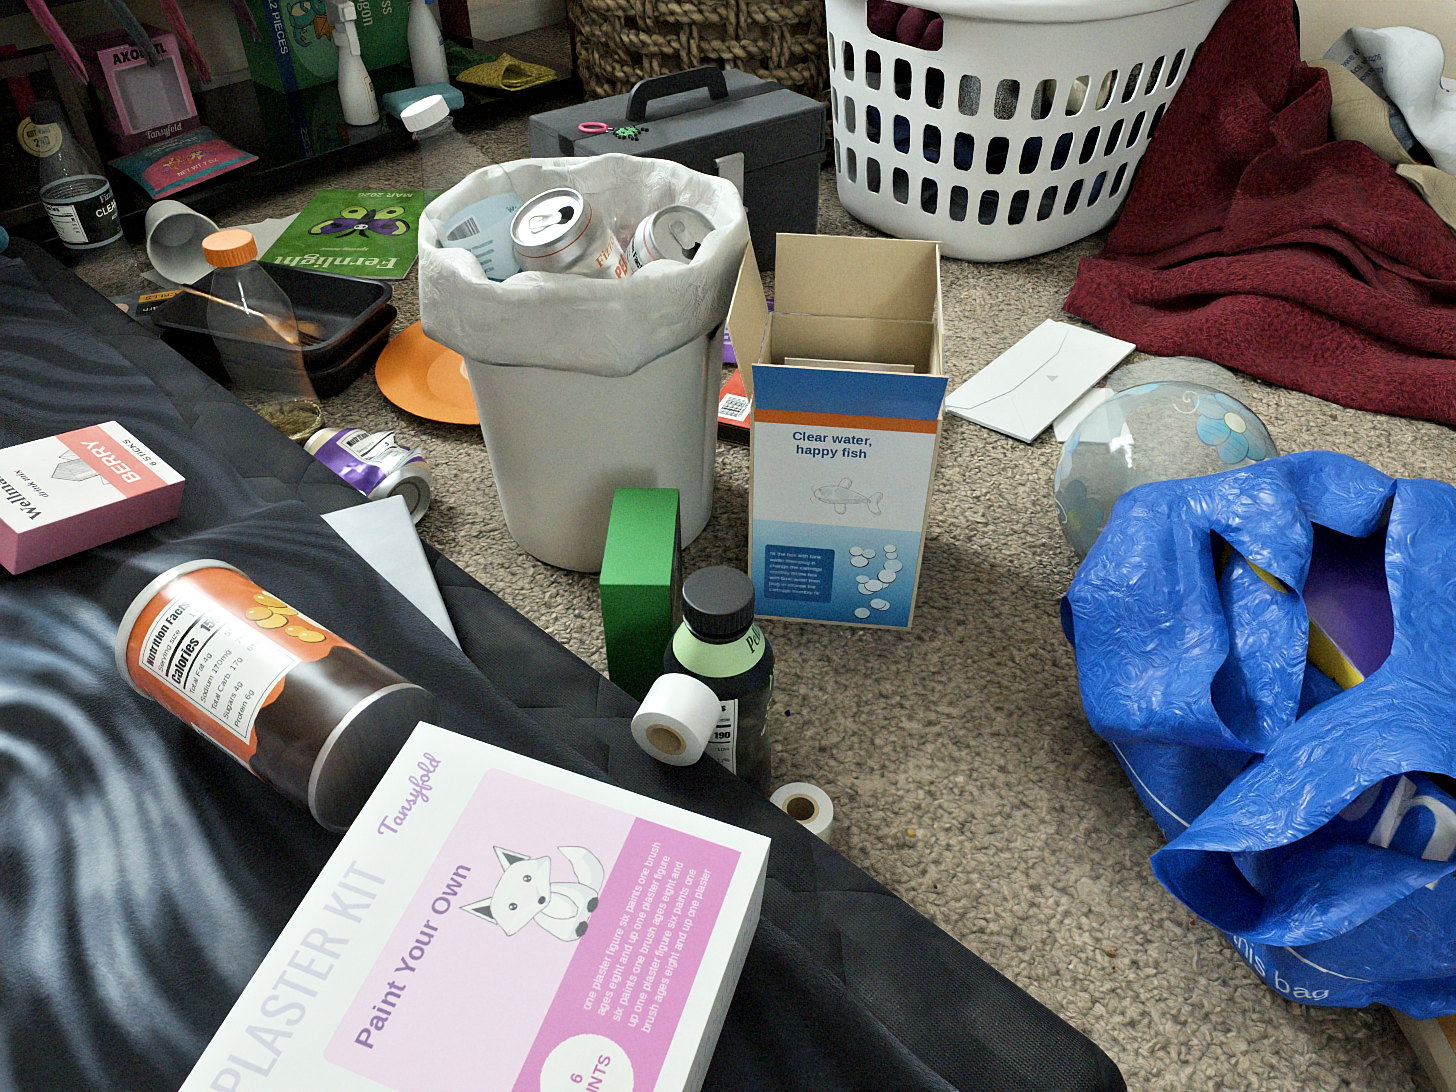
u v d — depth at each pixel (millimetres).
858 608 839
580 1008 394
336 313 1185
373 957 403
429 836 439
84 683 601
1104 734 639
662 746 587
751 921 462
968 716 781
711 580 625
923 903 665
